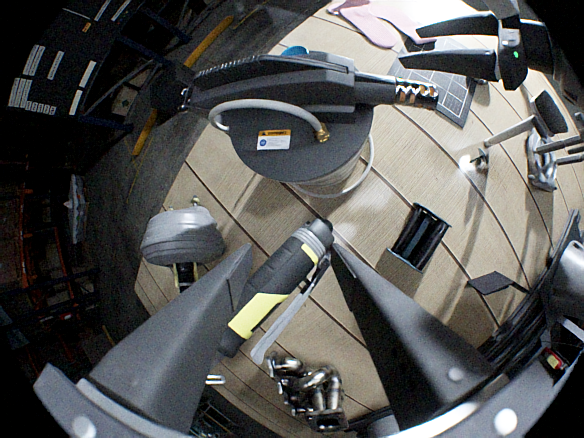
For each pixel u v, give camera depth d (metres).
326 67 0.122
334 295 0.422
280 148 0.213
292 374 0.477
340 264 0.116
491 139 0.255
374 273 0.089
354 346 0.416
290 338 0.466
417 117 0.336
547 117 0.081
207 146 0.494
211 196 0.500
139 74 1.437
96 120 1.219
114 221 2.021
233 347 0.100
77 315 2.434
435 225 0.322
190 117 1.418
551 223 0.211
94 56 0.656
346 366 0.425
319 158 0.202
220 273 0.089
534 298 0.212
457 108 0.297
